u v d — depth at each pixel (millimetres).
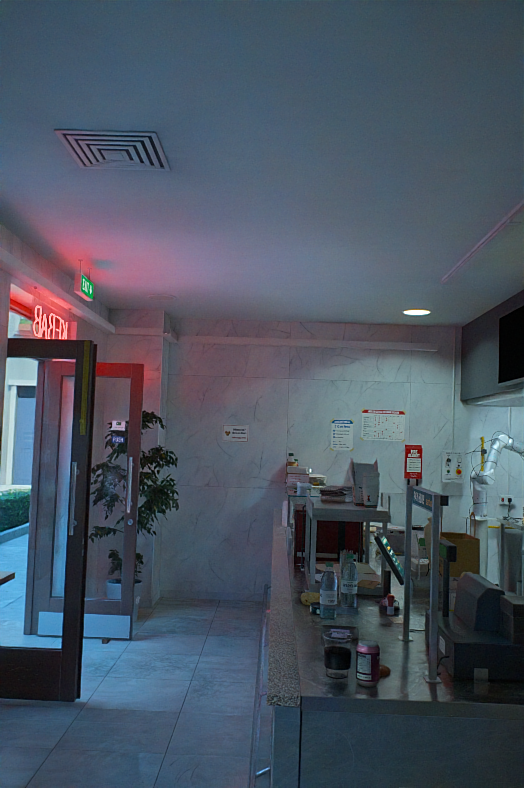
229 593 7224
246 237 4353
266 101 2591
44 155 3172
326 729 1959
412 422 7295
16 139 3008
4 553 9480
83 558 4400
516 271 4957
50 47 2278
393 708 1956
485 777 1944
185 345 7386
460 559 3455
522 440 7263
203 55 2294
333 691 2003
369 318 7036
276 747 1950
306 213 3853
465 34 2125
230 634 5953
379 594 3272
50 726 3968
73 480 4316
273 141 2937
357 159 3093
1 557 9171
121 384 6943
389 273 5145
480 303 6108
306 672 2159
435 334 7341
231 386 7353
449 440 7277
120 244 4616
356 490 3455
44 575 5708
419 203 3629
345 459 7287
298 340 7280
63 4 2047
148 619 6344
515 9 1996
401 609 3025
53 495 5742
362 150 2996
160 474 7094
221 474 7303
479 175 3226
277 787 1944
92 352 4450
